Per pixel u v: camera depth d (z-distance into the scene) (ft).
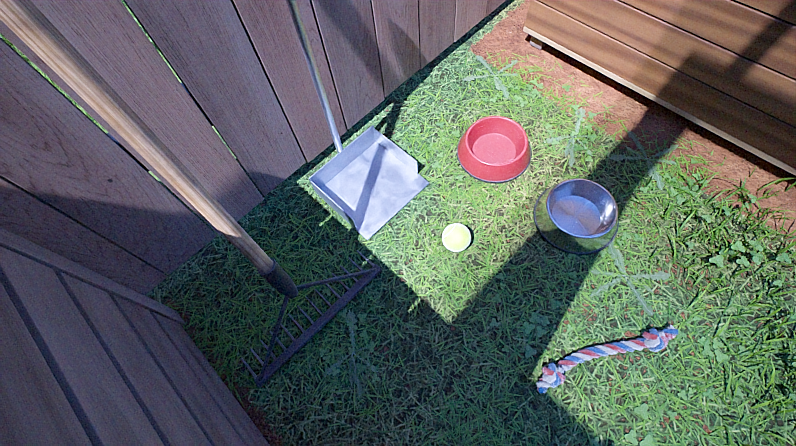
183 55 2.300
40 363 1.477
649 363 2.846
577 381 2.835
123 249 2.853
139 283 3.132
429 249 3.353
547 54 4.138
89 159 2.286
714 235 3.177
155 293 3.391
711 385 2.772
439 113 3.945
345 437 2.818
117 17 1.970
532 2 3.778
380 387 2.935
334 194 3.628
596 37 3.557
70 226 2.457
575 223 3.301
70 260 2.344
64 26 1.852
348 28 3.036
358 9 2.993
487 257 3.273
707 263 3.060
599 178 3.497
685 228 3.245
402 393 2.905
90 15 1.893
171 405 2.039
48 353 1.578
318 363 3.041
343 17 2.939
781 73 2.810
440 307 3.142
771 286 3.009
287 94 3.010
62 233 2.449
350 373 2.983
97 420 1.491
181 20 2.181
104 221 2.589
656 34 3.191
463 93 4.017
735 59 2.928
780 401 2.701
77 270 2.315
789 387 2.732
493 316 3.079
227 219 2.050
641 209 3.346
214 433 2.197
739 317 2.896
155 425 1.808
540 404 2.805
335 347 3.079
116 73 2.115
